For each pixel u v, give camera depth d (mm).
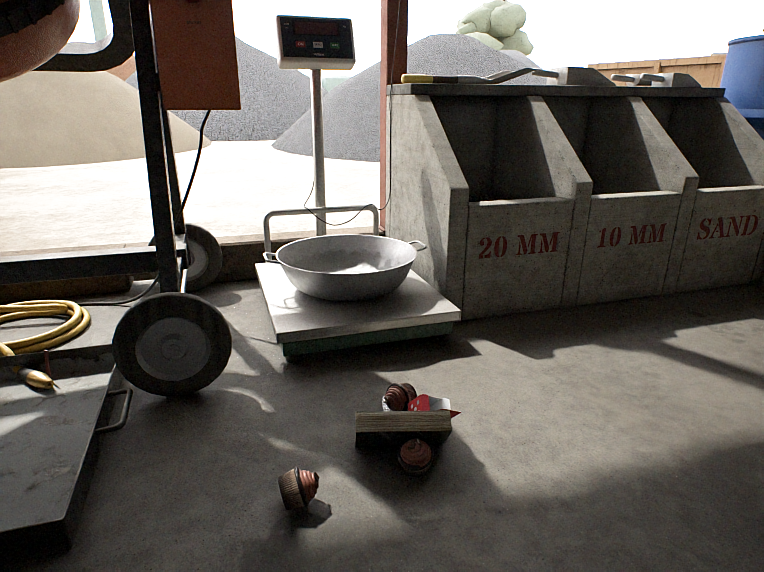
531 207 1536
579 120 2077
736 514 853
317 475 871
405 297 1495
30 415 1105
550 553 778
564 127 2066
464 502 876
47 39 1144
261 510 857
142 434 1050
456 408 1144
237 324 1566
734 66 2054
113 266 1365
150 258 1386
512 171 1887
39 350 1390
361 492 898
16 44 1083
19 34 1072
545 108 1737
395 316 1363
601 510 860
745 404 1164
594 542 798
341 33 1654
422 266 1698
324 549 783
